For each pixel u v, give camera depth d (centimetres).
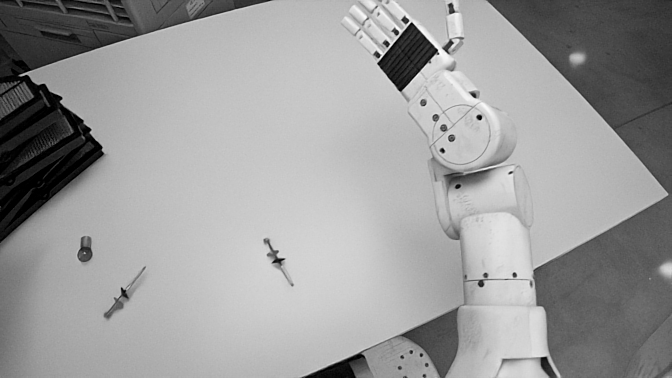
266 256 57.3
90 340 50.2
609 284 132.4
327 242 58.6
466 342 36.1
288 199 62.4
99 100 73.9
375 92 75.1
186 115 71.7
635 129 172.2
